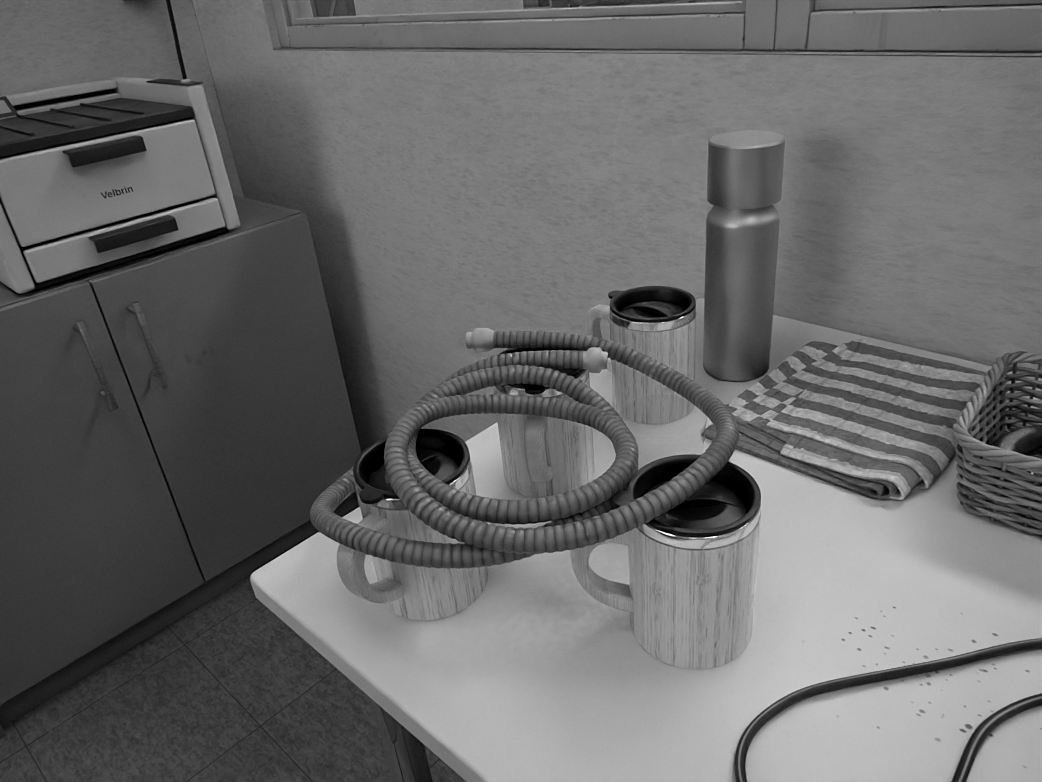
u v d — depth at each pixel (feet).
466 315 5.001
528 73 3.837
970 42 2.570
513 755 1.652
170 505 5.062
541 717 1.727
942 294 2.913
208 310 4.881
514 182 4.212
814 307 3.295
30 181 4.058
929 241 2.867
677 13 3.272
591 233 3.983
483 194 4.421
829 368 2.888
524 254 4.392
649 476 1.826
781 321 3.354
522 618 1.989
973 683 1.706
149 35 5.585
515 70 3.886
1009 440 2.295
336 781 4.297
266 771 4.390
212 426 5.123
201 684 4.978
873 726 1.636
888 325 3.105
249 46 5.449
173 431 4.936
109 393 4.439
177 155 4.543
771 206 2.678
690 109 3.313
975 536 2.104
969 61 2.550
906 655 1.786
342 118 5.046
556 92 3.766
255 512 5.554
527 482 2.399
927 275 2.922
